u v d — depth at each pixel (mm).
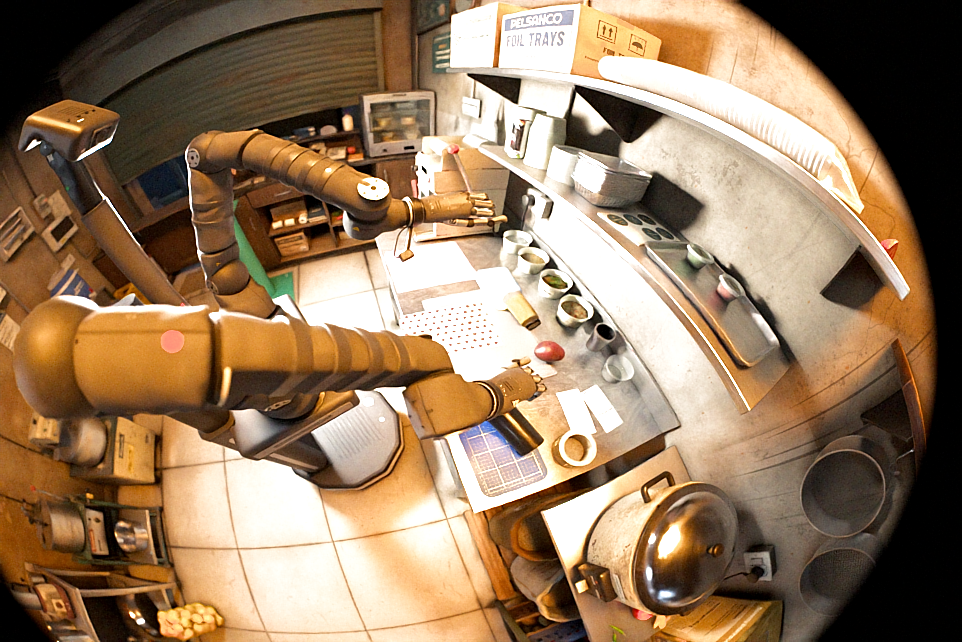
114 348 102
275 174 349
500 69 439
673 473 598
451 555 1178
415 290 986
